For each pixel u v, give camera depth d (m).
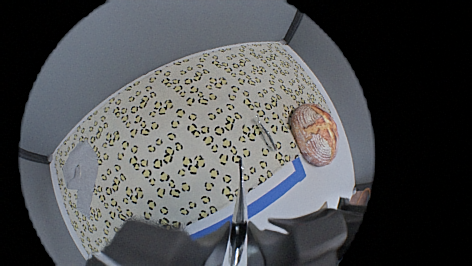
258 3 0.170
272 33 0.364
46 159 0.327
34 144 0.211
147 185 0.348
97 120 0.377
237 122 0.367
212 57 0.403
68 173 0.348
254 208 0.336
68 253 0.222
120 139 0.366
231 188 0.343
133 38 0.233
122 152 0.360
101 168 0.355
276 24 0.292
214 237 0.075
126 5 0.104
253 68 0.396
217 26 0.299
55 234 0.215
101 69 0.265
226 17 0.260
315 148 0.284
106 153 0.361
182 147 0.360
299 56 0.419
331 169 0.343
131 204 0.340
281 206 0.334
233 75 0.390
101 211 0.336
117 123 0.373
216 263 0.065
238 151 0.357
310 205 0.329
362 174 0.241
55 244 0.173
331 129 0.246
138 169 0.353
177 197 0.343
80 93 0.281
